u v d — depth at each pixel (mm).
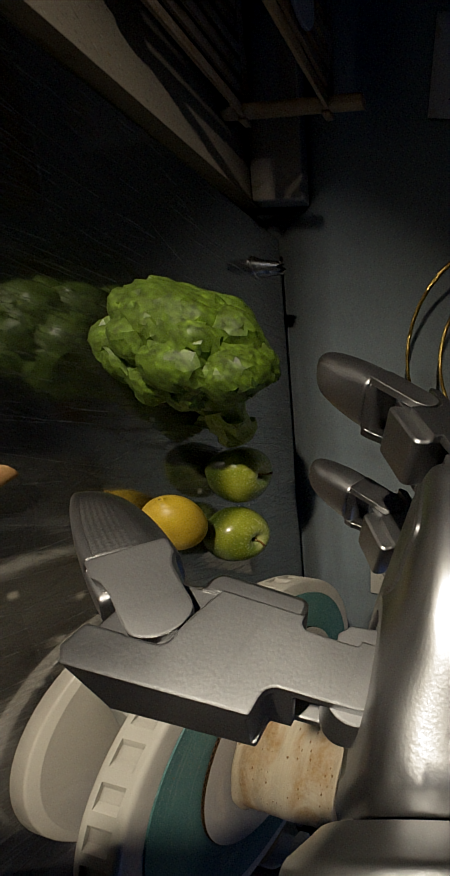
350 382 124
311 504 621
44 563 268
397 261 481
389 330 510
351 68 429
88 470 290
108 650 58
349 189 467
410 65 417
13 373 240
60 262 257
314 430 578
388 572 107
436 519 75
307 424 578
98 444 295
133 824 210
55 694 272
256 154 459
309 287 514
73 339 270
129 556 71
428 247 469
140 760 216
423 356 511
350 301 508
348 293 506
